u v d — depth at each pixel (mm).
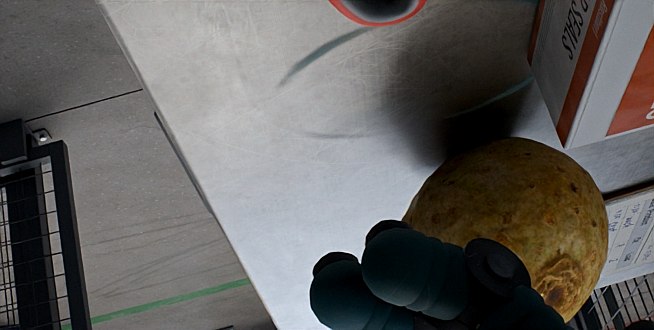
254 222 511
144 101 2079
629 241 732
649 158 578
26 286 1920
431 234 438
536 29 383
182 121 390
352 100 410
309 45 361
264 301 650
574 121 366
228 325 3848
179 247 2926
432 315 134
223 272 3238
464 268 132
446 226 433
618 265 796
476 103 444
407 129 451
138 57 339
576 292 436
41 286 1906
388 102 421
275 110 402
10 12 1674
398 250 130
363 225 558
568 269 428
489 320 130
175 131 397
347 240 575
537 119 479
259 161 443
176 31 330
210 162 432
